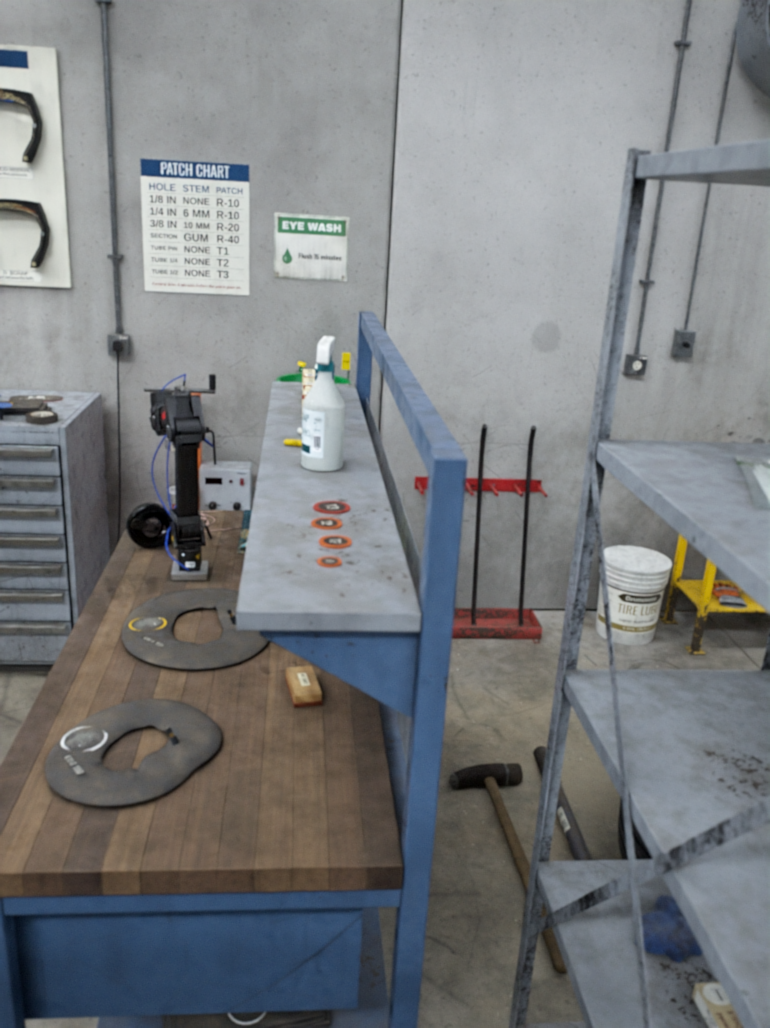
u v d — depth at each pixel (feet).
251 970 4.783
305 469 5.924
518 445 12.909
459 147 11.458
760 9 10.513
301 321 12.046
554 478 13.132
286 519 4.981
